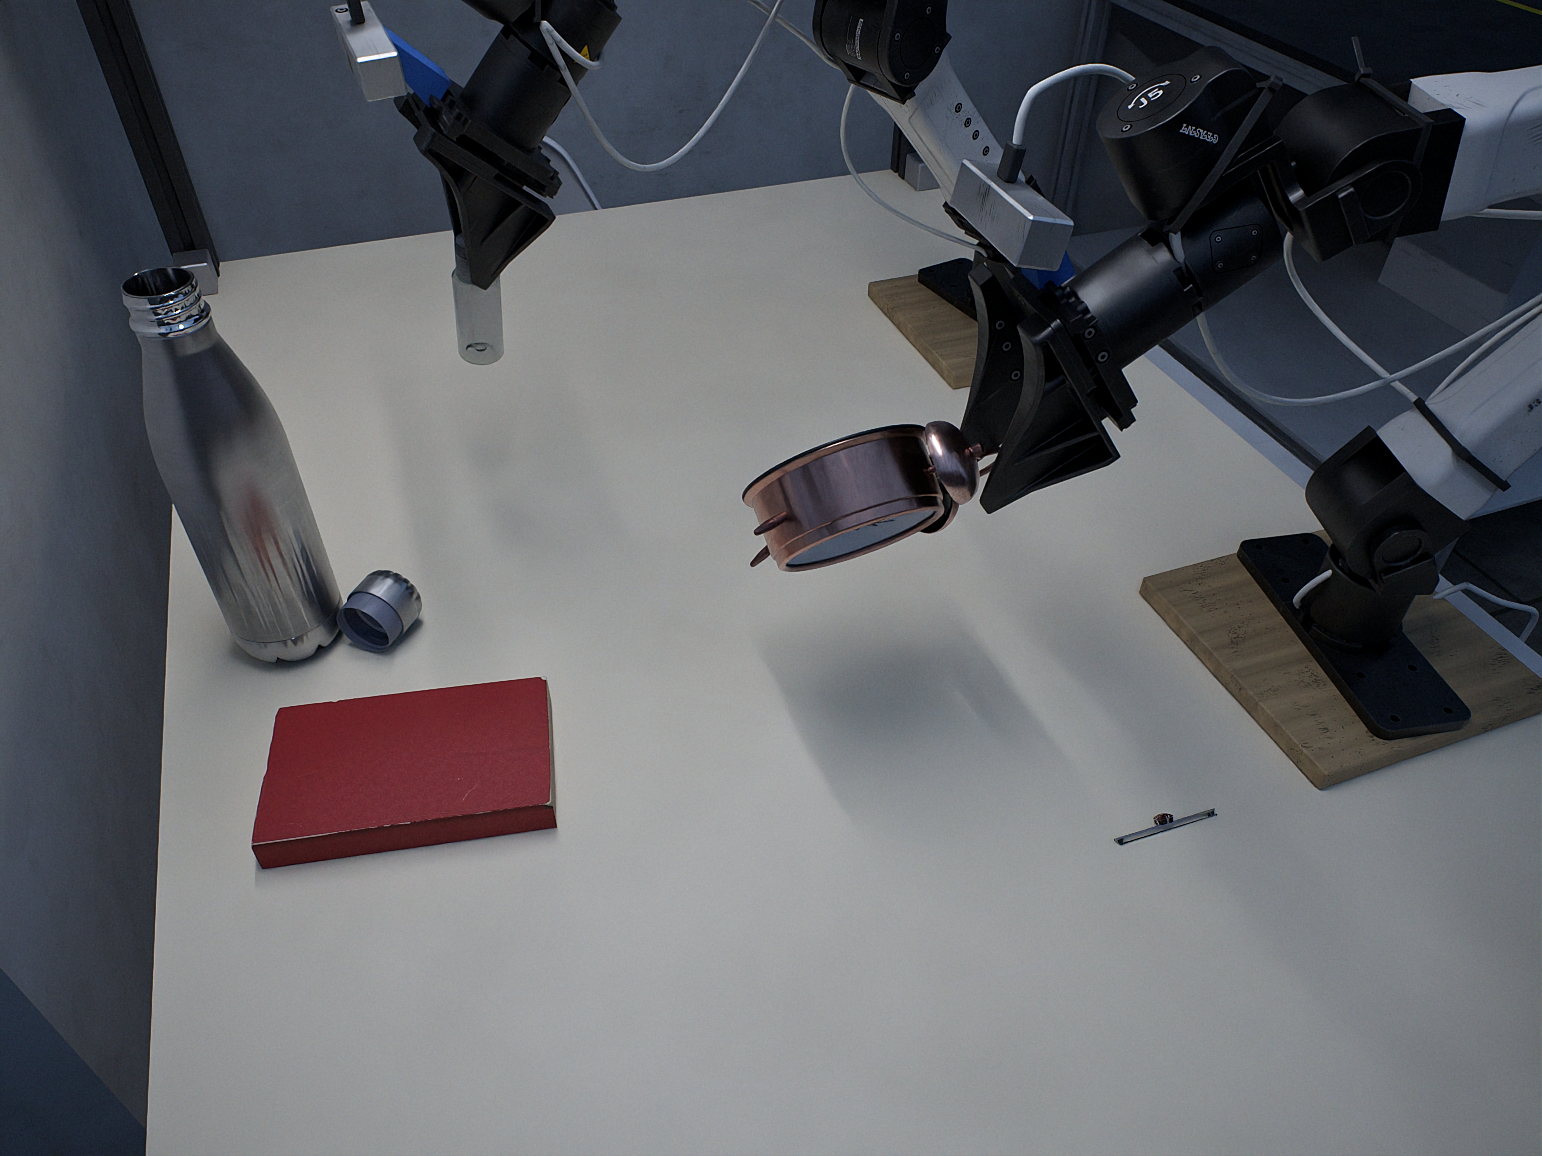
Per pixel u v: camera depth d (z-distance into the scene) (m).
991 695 0.787
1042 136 2.639
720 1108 0.571
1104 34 2.407
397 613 0.794
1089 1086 0.582
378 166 2.139
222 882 0.666
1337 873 0.681
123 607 1.042
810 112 2.390
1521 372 0.657
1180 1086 0.582
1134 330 0.590
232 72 1.952
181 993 0.613
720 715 0.769
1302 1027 0.607
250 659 0.803
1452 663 0.792
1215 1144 0.561
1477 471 0.683
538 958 0.632
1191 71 0.541
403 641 0.819
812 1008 0.612
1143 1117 0.570
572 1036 0.598
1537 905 0.666
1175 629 0.833
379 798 0.681
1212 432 1.037
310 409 1.046
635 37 2.161
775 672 0.800
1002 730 0.763
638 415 1.045
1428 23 1.999
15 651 0.766
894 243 1.327
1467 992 0.624
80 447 1.032
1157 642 0.829
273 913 0.651
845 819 0.706
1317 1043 0.601
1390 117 0.544
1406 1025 0.609
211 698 0.775
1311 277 2.579
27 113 1.135
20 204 1.034
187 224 1.193
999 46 2.453
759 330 1.168
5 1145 0.738
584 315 1.187
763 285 1.243
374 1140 0.557
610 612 0.845
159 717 1.069
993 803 0.717
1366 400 2.187
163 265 1.678
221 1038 0.595
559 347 1.136
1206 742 0.757
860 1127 0.565
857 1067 0.588
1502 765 0.746
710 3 2.172
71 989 0.720
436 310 1.191
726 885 0.669
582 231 1.340
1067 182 2.631
